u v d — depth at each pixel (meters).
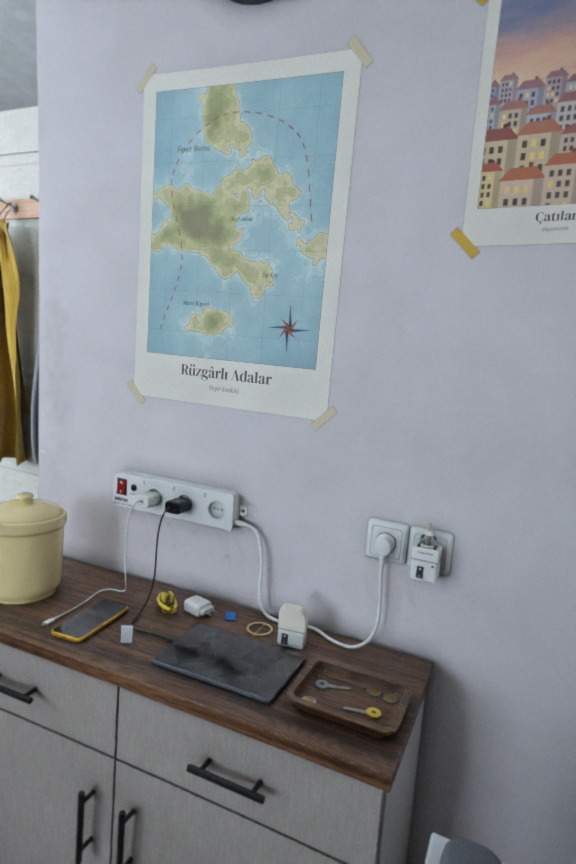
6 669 1.164
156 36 1.258
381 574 1.155
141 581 1.412
